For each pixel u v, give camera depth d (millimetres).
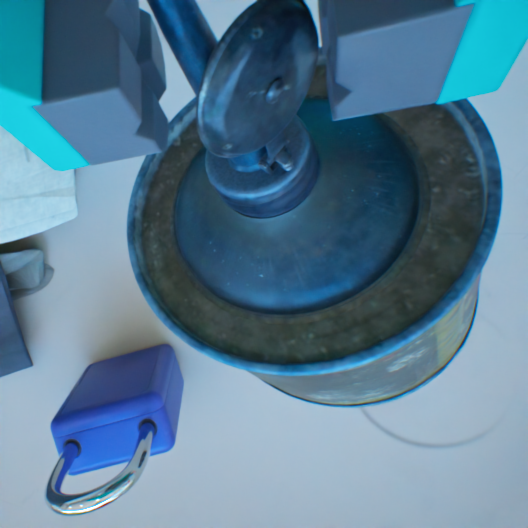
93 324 239
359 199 90
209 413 237
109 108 53
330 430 230
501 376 219
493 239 83
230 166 87
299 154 82
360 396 119
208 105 57
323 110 101
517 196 210
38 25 54
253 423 234
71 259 237
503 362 218
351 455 230
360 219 89
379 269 89
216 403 236
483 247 82
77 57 52
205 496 241
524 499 223
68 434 186
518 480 223
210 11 216
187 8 59
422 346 95
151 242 115
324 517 235
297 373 87
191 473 241
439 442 225
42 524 254
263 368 90
